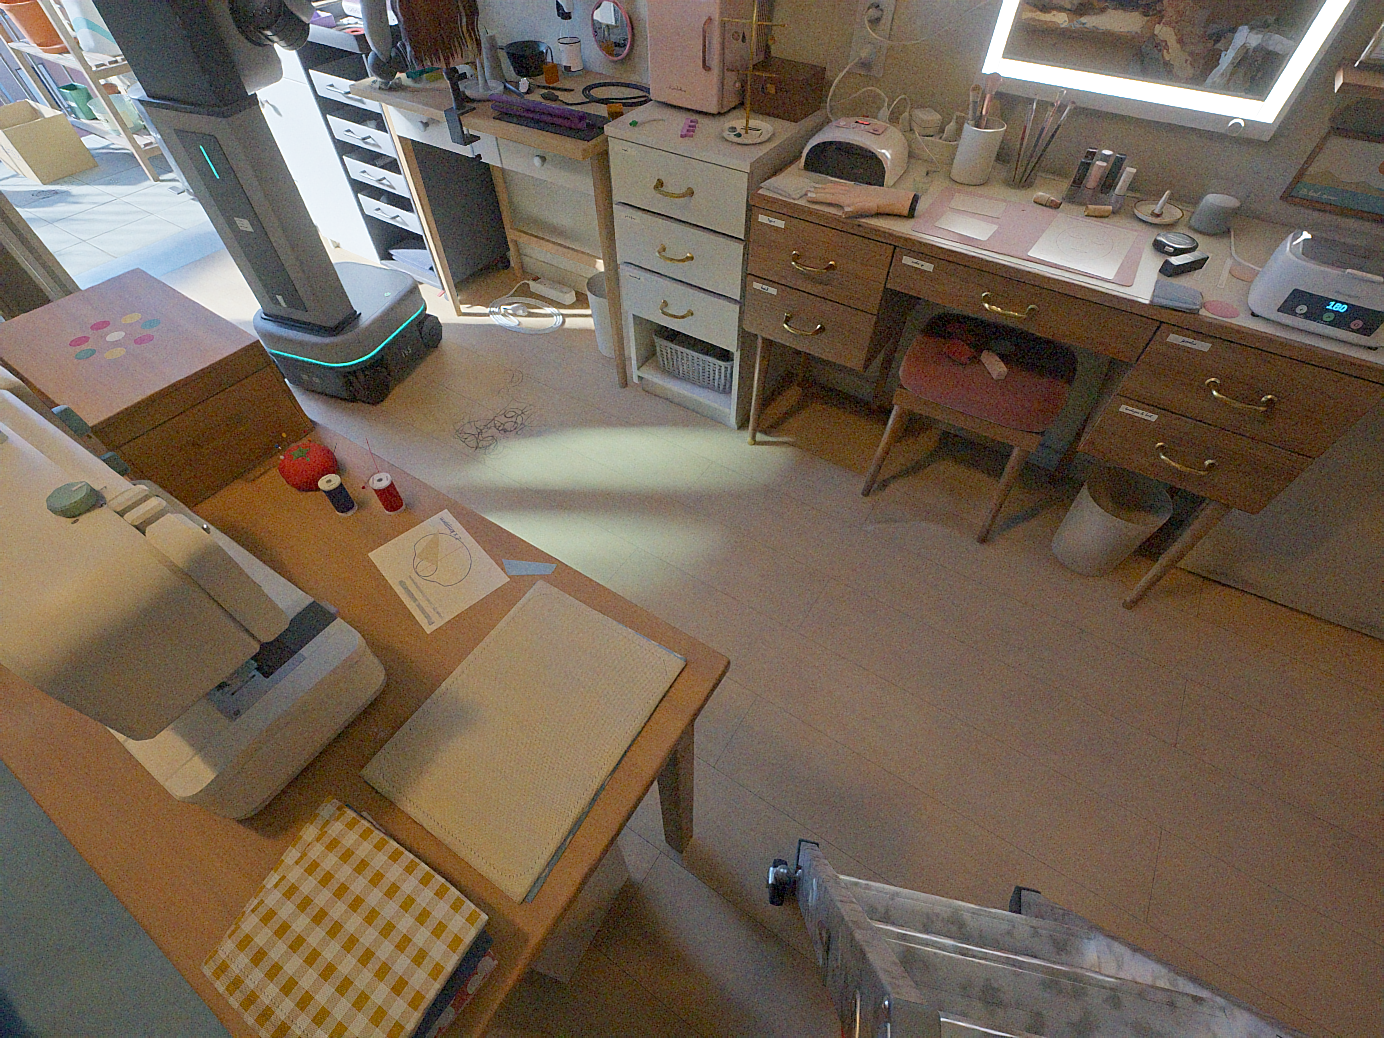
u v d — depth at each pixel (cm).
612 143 148.8
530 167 169.0
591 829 56.4
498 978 49.6
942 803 128.0
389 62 163.9
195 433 76.8
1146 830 124.8
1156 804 127.9
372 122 211.0
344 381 197.9
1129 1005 65.1
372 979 45.0
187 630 42.9
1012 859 121.5
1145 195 132.2
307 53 195.8
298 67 203.8
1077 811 127.0
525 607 70.5
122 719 41.7
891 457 190.6
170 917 52.2
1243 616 155.6
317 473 80.5
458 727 61.9
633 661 66.4
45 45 294.5
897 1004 46.0
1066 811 127.0
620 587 161.0
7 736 61.8
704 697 64.4
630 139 145.0
